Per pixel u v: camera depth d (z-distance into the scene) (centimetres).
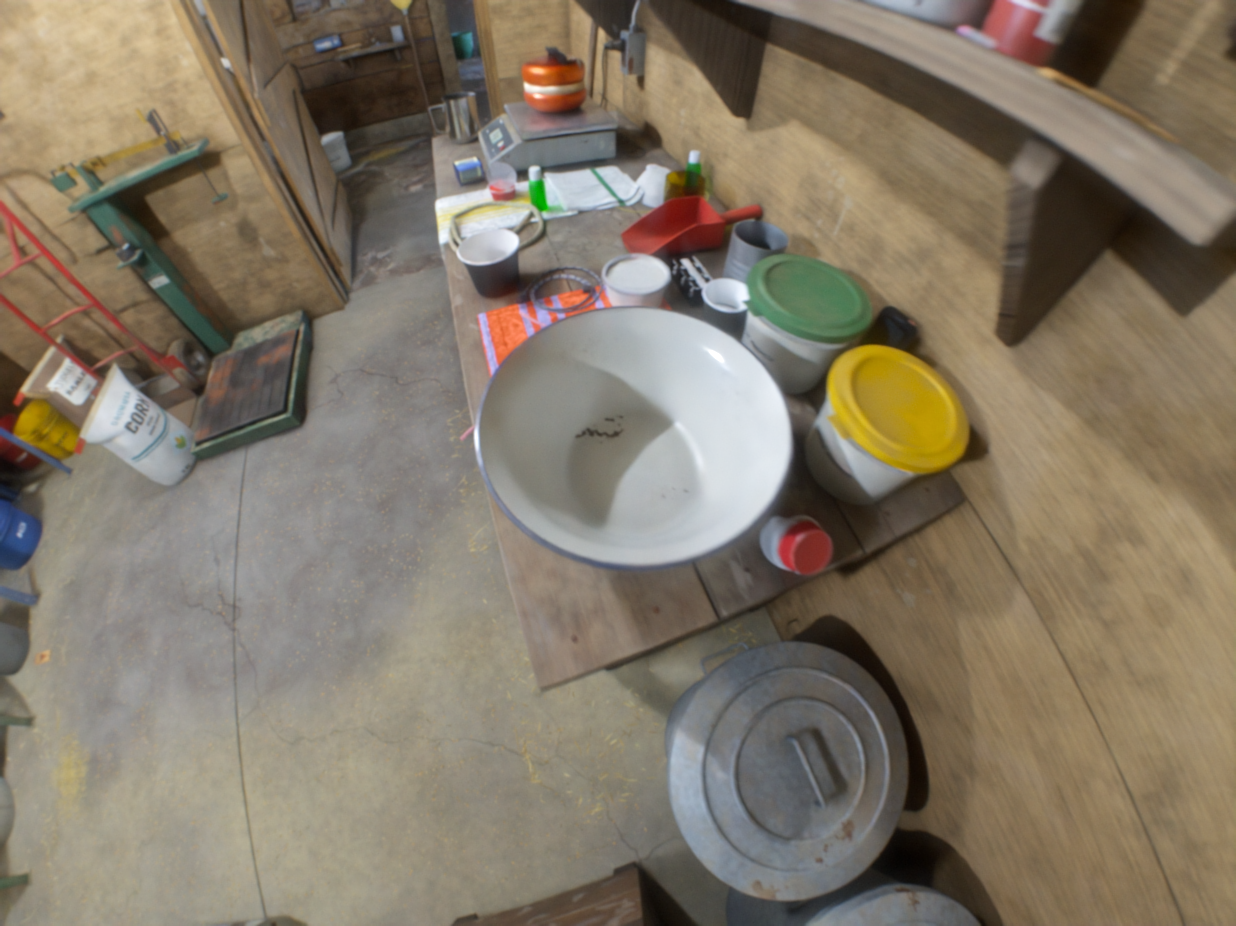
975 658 52.8
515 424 41.0
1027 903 44.2
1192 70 14.6
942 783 63.4
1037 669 42.6
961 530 51.4
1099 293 27.8
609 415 51.9
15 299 96.3
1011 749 47.6
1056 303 31.6
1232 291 17.9
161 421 122.5
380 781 95.8
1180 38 14.2
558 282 65.7
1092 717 35.3
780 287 47.9
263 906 73.2
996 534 46.0
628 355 48.1
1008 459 42.1
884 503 48.5
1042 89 13.0
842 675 70.2
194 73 85.0
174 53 77.3
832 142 50.4
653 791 100.4
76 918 55.7
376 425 153.9
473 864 87.7
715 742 64.0
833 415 39.8
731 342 44.1
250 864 78.2
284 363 154.3
